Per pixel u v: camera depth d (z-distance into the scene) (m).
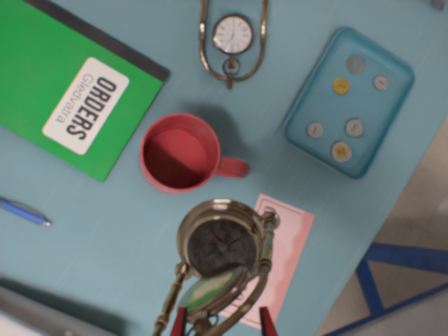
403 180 0.701
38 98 0.630
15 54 0.630
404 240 1.643
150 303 0.640
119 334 0.632
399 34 0.719
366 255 1.311
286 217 0.673
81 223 0.637
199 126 0.595
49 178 0.637
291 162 0.681
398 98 0.702
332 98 0.693
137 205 0.649
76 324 0.592
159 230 0.650
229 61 0.669
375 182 0.695
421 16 0.727
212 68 0.678
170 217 0.653
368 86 0.702
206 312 0.300
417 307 0.772
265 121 0.681
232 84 0.679
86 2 0.662
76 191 0.640
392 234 1.639
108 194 0.645
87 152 0.632
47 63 0.635
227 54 0.667
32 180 0.634
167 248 0.649
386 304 1.616
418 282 1.637
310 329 0.665
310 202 0.680
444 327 0.775
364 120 0.696
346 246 0.682
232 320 0.273
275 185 0.675
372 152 0.689
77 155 0.630
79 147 0.631
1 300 0.582
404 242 1.642
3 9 0.633
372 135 0.696
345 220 0.684
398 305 0.805
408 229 1.648
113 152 0.637
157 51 0.670
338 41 0.699
